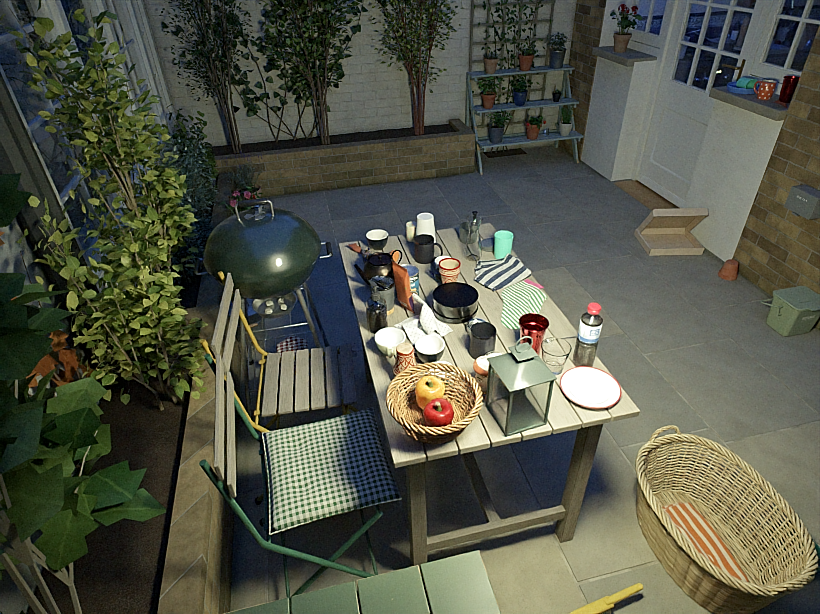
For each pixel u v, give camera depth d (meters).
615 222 3.994
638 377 2.630
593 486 2.127
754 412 2.424
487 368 1.549
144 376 2.075
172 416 2.060
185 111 4.455
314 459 1.646
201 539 1.596
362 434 1.726
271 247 2.026
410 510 1.602
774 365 2.676
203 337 2.396
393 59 4.609
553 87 5.088
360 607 1.088
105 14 1.616
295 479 1.590
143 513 1.278
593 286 3.297
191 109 4.457
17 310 0.913
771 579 1.749
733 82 3.273
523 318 1.629
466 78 4.847
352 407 2.428
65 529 1.206
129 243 2.055
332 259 3.650
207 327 2.456
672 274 3.388
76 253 1.951
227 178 4.241
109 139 1.865
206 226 3.410
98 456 1.389
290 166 4.441
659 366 2.690
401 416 1.348
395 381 1.446
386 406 1.505
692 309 3.077
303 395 1.939
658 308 3.093
